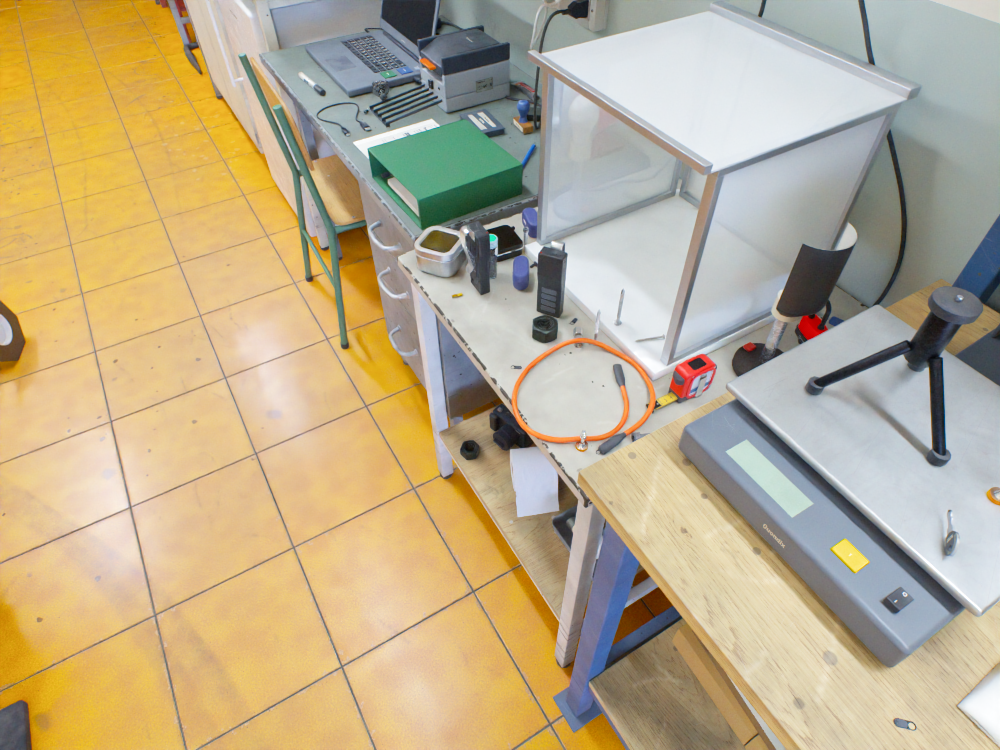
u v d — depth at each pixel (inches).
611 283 44.50
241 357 81.51
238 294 89.71
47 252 96.28
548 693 54.73
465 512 66.47
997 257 33.38
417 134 54.59
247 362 80.92
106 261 94.78
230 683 55.33
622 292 39.75
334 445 72.24
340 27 78.88
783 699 21.77
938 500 23.72
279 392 77.55
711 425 27.18
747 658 22.68
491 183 50.77
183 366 80.48
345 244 97.43
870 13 36.51
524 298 44.53
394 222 51.79
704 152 30.03
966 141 34.76
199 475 69.60
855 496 23.85
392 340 68.35
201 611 59.57
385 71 67.68
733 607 23.91
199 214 102.88
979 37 32.41
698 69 36.16
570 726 52.85
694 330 38.65
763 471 25.60
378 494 67.95
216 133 120.79
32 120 124.45
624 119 32.05
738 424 27.21
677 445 28.89
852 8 37.27
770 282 39.79
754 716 42.20
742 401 27.16
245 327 85.22
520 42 68.42
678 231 48.58
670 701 45.24
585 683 46.57
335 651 57.23
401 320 67.86
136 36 152.75
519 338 41.88
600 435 36.11
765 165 31.45
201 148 117.03
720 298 37.77
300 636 58.00
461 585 61.19
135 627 58.59
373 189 54.03
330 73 67.64
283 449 71.89
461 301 44.34
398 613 59.39
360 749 51.93
